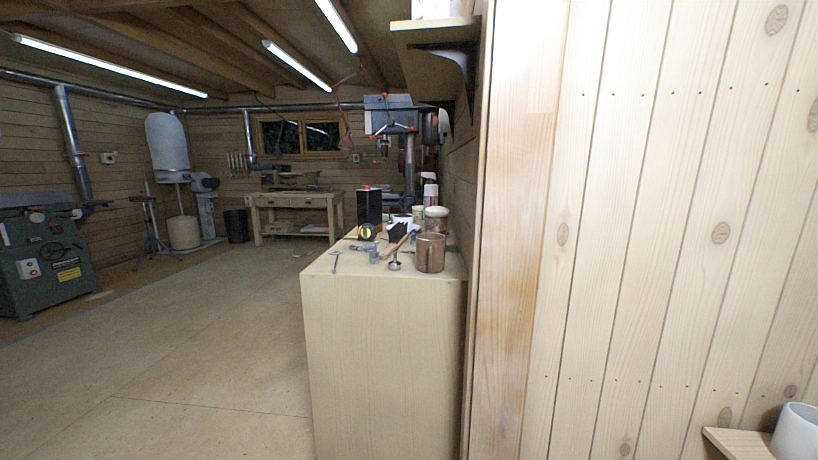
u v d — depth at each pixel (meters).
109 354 1.765
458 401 0.774
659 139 0.496
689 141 0.491
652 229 0.530
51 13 1.799
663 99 0.482
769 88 0.460
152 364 1.672
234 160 4.359
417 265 0.753
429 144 1.798
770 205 0.497
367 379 0.797
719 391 0.583
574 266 0.565
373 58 2.805
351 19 2.054
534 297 0.535
